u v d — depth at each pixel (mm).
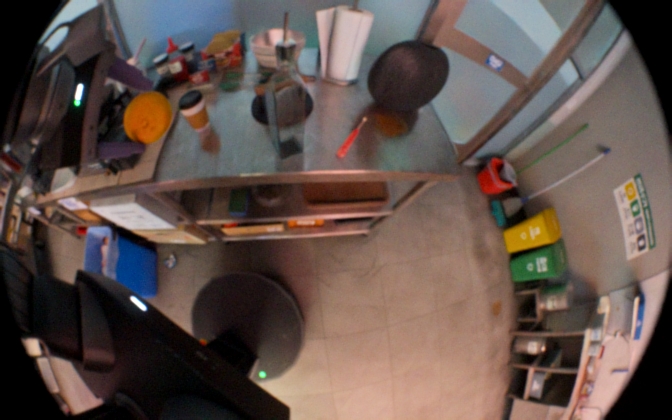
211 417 99
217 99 468
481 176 1641
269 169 409
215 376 158
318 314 1052
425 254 1303
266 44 551
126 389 80
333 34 432
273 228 980
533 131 1154
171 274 952
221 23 629
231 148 414
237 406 134
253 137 434
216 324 722
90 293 116
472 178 1689
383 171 457
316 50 646
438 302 1182
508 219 1605
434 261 1294
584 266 740
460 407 829
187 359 151
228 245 1108
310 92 526
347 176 456
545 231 1020
